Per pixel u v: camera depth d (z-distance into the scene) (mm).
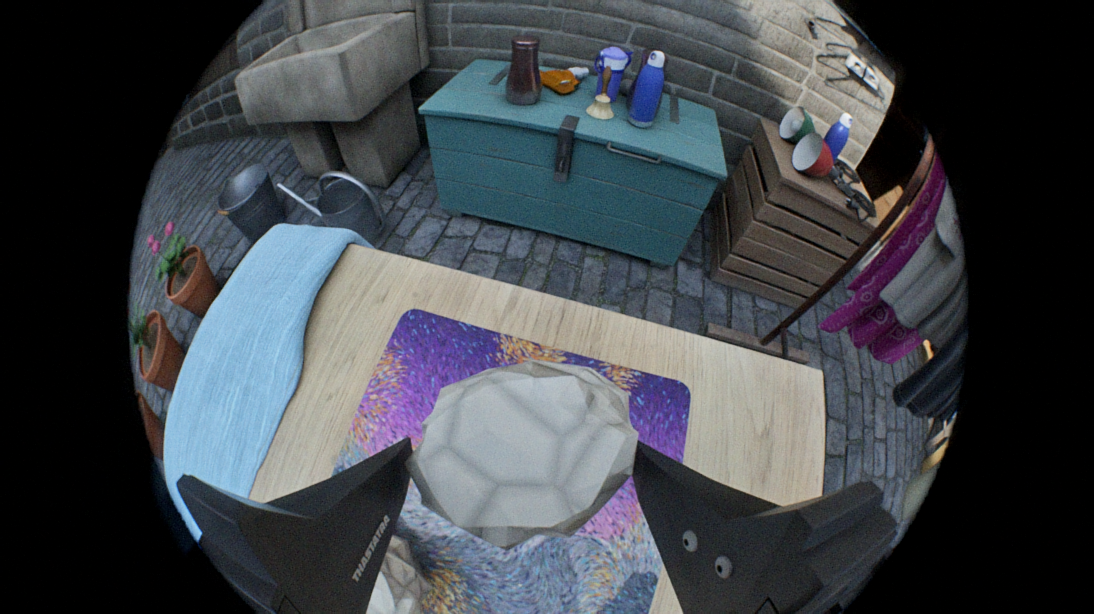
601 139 895
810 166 783
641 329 312
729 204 1234
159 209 1372
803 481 245
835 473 923
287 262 302
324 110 930
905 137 3420
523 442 96
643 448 110
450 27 1054
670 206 1035
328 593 53
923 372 283
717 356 304
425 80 1281
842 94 805
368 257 329
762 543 52
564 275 1251
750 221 1015
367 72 887
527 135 956
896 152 2400
